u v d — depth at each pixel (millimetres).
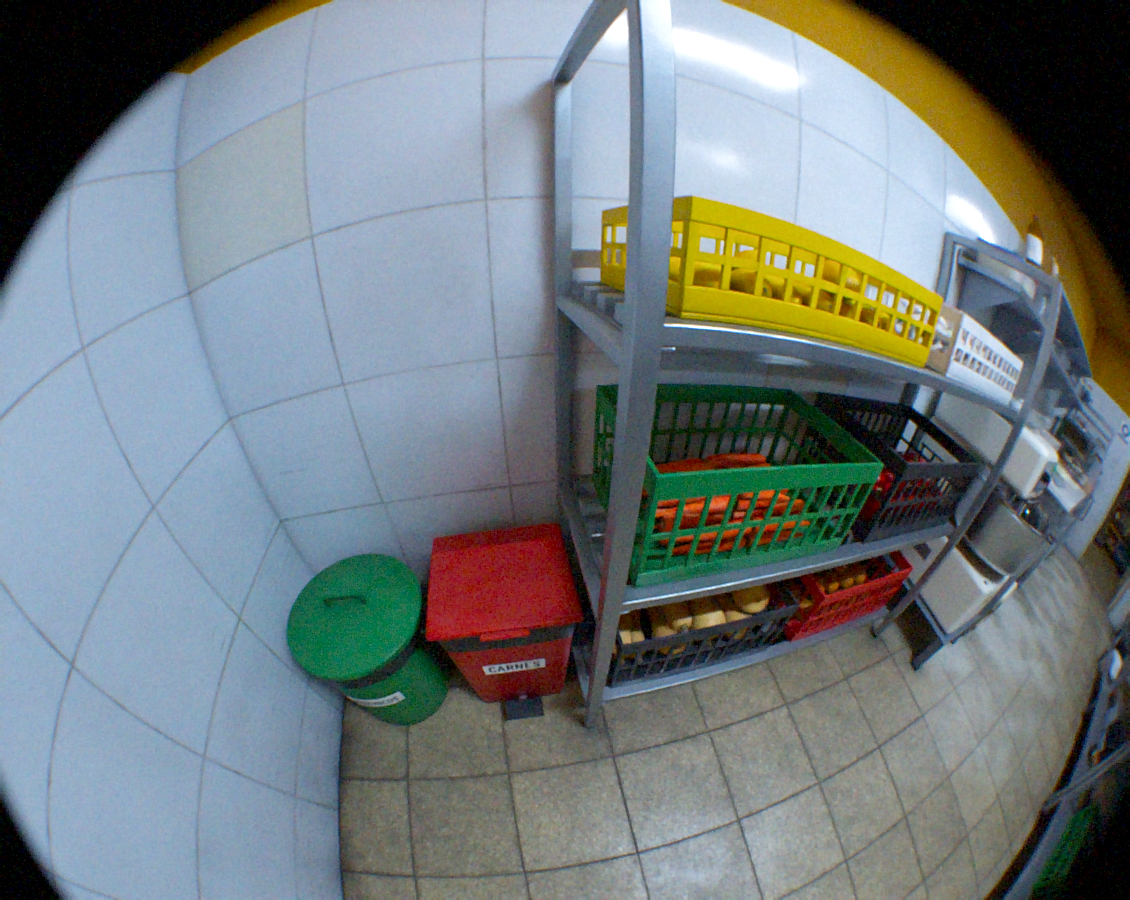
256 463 731
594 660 725
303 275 485
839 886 572
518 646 829
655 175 194
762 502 736
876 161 352
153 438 389
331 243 460
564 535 1045
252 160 260
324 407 693
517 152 415
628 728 1035
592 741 1009
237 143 209
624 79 303
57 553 173
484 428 819
